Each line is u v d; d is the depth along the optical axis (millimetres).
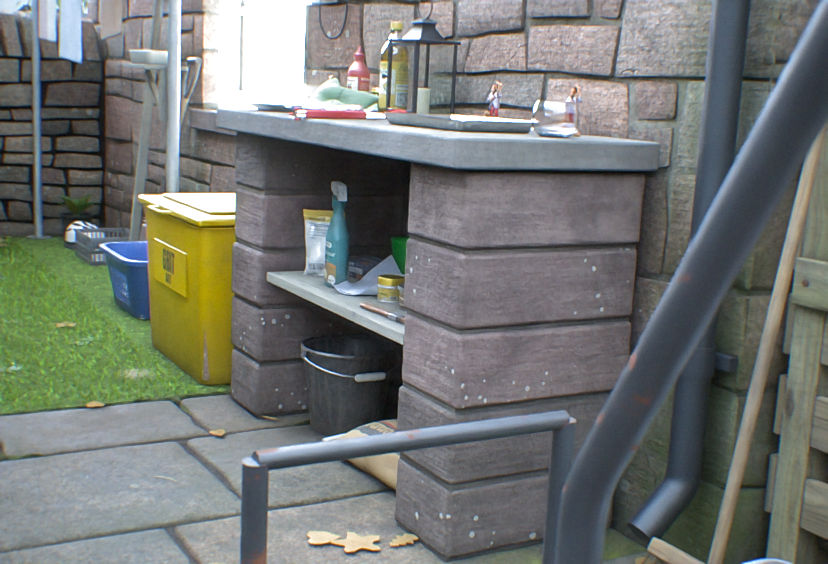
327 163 3004
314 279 2885
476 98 2830
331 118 2545
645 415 493
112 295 4609
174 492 2482
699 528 2203
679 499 2120
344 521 2367
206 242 3232
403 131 2145
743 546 2192
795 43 2002
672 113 2216
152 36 4937
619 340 2293
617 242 2244
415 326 2233
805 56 396
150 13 5326
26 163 6025
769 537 2169
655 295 2280
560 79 2531
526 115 2652
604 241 2224
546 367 2206
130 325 4080
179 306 3462
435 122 2274
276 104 2864
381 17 3266
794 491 2109
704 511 2190
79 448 2739
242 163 3045
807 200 1903
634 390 488
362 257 3014
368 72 3150
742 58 1983
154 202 3567
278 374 3049
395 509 2358
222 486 2539
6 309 4222
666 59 2216
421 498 2253
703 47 2125
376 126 2270
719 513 1969
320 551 2206
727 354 2112
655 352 475
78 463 2632
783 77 407
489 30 2777
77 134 6171
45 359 3519
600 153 2146
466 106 2902
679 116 2211
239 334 3127
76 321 4066
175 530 2290
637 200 2247
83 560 2111
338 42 3521
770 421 2164
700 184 2032
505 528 2244
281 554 2184
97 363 3527
